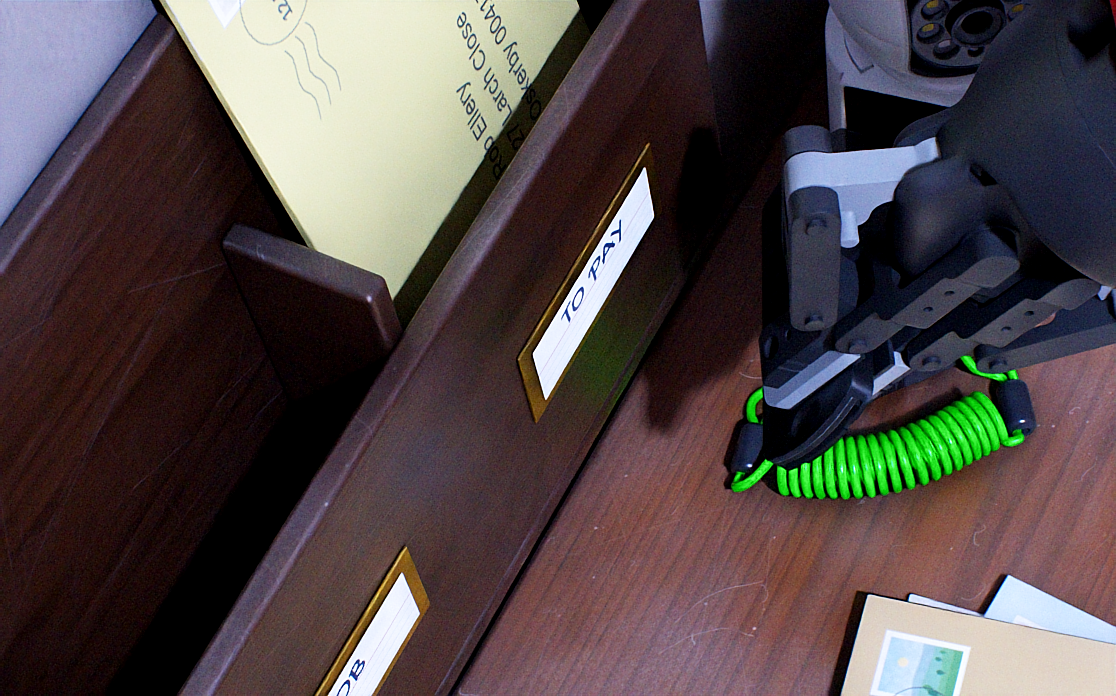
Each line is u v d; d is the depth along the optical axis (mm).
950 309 594
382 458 542
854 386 629
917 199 559
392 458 547
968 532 750
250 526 605
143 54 496
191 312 544
